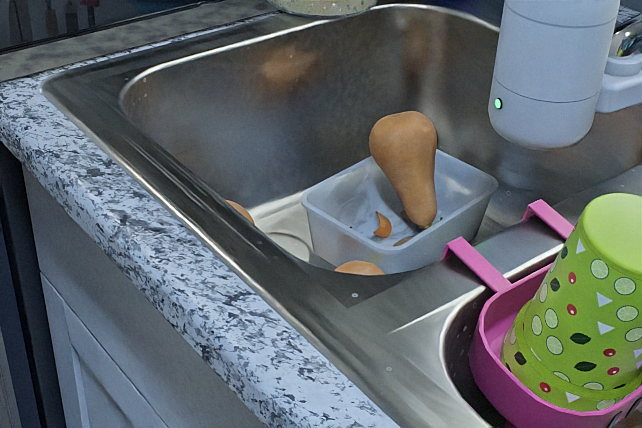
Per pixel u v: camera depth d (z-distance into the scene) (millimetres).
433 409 507
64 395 1050
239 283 595
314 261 923
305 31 934
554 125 654
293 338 554
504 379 547
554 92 640
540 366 558
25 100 788
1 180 895
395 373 528
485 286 597
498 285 594
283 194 1004
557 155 924
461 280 601
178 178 690
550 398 560
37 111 773
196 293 586
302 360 539
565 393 552
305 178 1019
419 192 933
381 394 514
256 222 974
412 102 1045
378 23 989
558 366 549
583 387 550
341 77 992
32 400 1060
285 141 981
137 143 729
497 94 671
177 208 656
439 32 996
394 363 535
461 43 985
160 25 917
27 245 949
